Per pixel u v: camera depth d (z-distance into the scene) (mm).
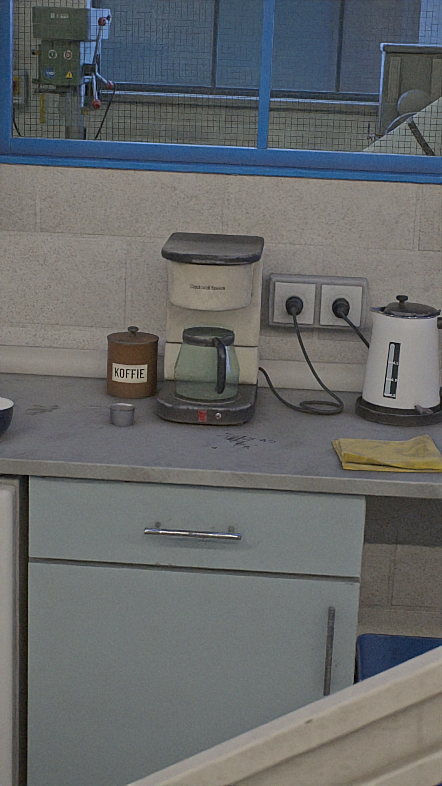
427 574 3109
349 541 2474
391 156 2914
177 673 2561
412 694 583
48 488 2486
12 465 2458
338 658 2533
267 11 2857
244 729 2582
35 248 2978
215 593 2516
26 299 3008
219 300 2632
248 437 2634
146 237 2959
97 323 3012
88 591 2531
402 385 2743
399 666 592
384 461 2493
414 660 590
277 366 2982
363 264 2942
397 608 3136
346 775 603
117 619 2542
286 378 2987
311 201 2915
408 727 595
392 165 2919
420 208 2906
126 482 2473
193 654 2550
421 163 2914
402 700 584
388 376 2749
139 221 2949
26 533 2638
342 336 2984
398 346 2733
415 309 2745
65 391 2899
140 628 2543
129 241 2963
